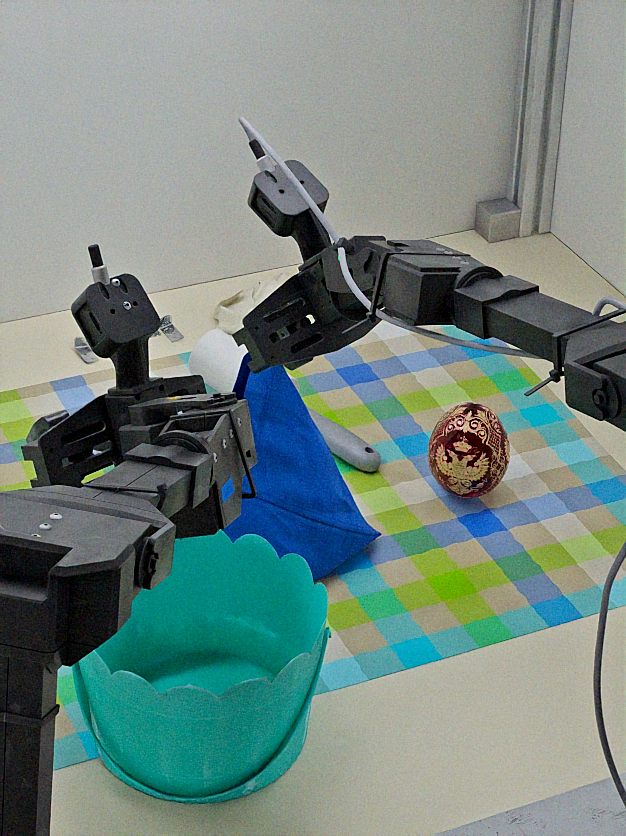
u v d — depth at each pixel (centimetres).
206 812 137.2
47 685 90.5
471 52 201.7
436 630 154.9
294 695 135.4
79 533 92.9
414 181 207.5
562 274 206.2
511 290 120.8
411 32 197.2
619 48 192.8
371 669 150.6
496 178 212.1
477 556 163.3
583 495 171.3
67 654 91.3
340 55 195.1
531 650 153.2
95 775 140.1
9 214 188.5
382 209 207.7
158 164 192.7
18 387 184.6
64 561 88.4
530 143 206.4
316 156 200.4
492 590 159.4
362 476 172.9
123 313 127.2
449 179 209.4
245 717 132.9
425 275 122.4
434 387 186.1
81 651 91.0
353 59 196.0
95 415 129.4
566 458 176.2
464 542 165.0
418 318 123.1
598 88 198.2
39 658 89.4
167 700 131.1
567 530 166.8
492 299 120.3
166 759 135.2
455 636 154.3
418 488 171.7
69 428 127.9
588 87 200.0
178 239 198.5
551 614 156.9
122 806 137.5
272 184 138.6
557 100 204.9
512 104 207.7
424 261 125.0
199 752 134.3
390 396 184.5
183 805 137.7
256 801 138.2
